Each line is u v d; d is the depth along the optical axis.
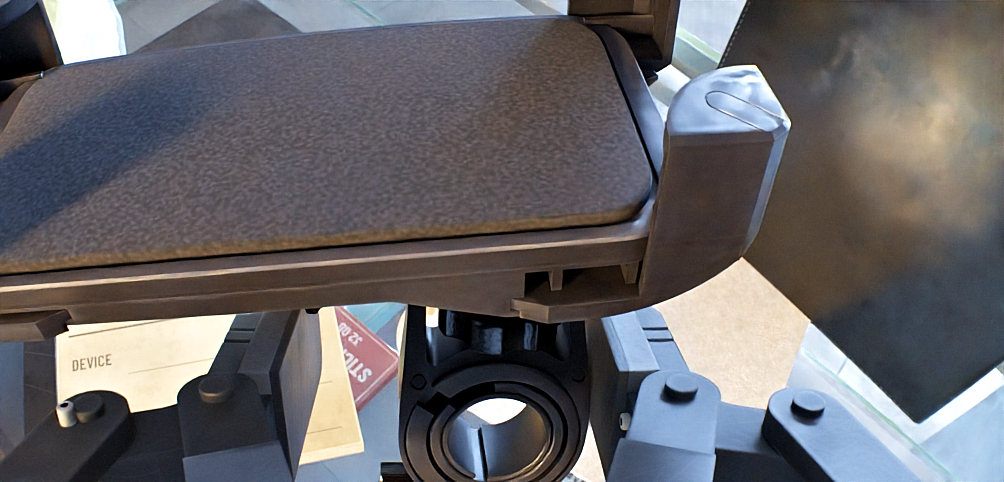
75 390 0.318
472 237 0.102
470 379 0.138
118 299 0.100
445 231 0.102
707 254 0.103
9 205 0.105
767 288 0.408
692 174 0.092
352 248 0.101
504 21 0.137
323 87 0.123
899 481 0.092
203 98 0.122
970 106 0.268
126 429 0.102
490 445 0.157
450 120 0.117
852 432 0.102
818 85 0.322
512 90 0.122
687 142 0.089
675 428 0.104
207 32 0.701
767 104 0.093
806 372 0.589
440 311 0.138
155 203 0.105
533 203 0.104
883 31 0.282
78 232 0.101
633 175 0.108
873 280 0.352
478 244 0.101
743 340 0.388
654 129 0.118
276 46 0.132
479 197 0.105
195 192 0.106
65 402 0.099
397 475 0.155
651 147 0.115
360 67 0.127
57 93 0.125
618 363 0.122
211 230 0.101
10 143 0.116
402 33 0.134
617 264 0.105
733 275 0.410
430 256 0.100
